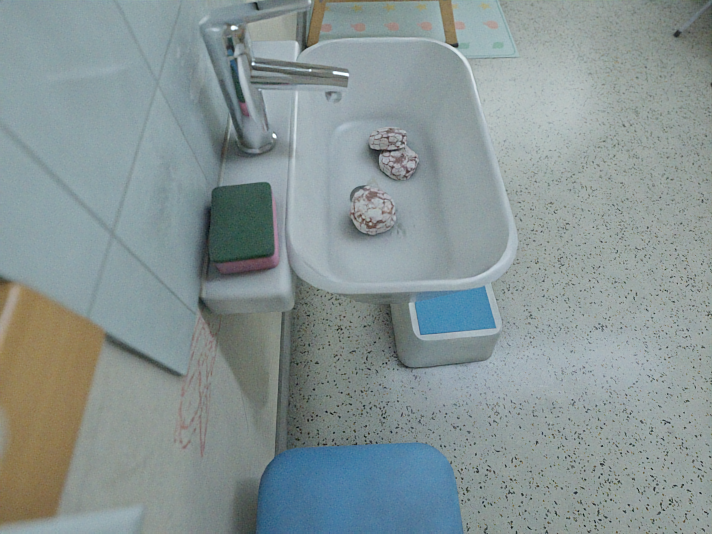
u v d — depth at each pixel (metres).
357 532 0.432
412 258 0.557
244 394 0.575
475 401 0.924
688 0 1.733
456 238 0.541
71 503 0.217
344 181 0.623
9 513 0.160
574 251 1.120
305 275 0.408
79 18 0.226
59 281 0.203
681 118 1.380
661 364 0.969
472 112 0.534
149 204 0.299
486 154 0.492
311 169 0.541
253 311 0.431
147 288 0.292
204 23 0.357
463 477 0.849
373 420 0.903
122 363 0.270
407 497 0.450
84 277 0.222
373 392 0.932
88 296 0.225
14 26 0.180
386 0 1.415
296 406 0.916
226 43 0.360
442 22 1.492
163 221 0.321
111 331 0.246
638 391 0.937
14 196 0.177
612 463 0.864
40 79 0.195
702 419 0.909
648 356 0.978
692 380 0.951
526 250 1.120
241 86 0.402
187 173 0.374
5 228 0.172
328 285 0.402
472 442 0.882
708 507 0.826
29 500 0.170
